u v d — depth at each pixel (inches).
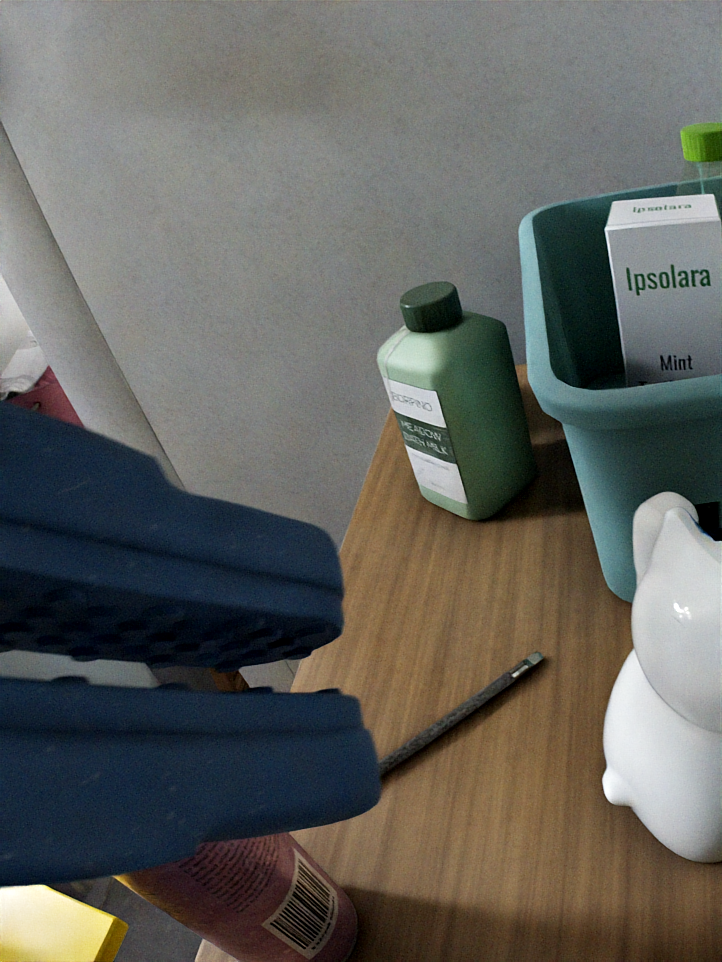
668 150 18.41
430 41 18.06
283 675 40.71
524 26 17.16
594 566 13.86
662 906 8.14
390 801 11.05
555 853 9.40
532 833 9.79
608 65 17.29
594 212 16.62
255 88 20.04
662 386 8.97
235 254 24.08
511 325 23.48
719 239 8.98
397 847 10.30
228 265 24.42
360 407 27.15
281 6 18.15
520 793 10.42
